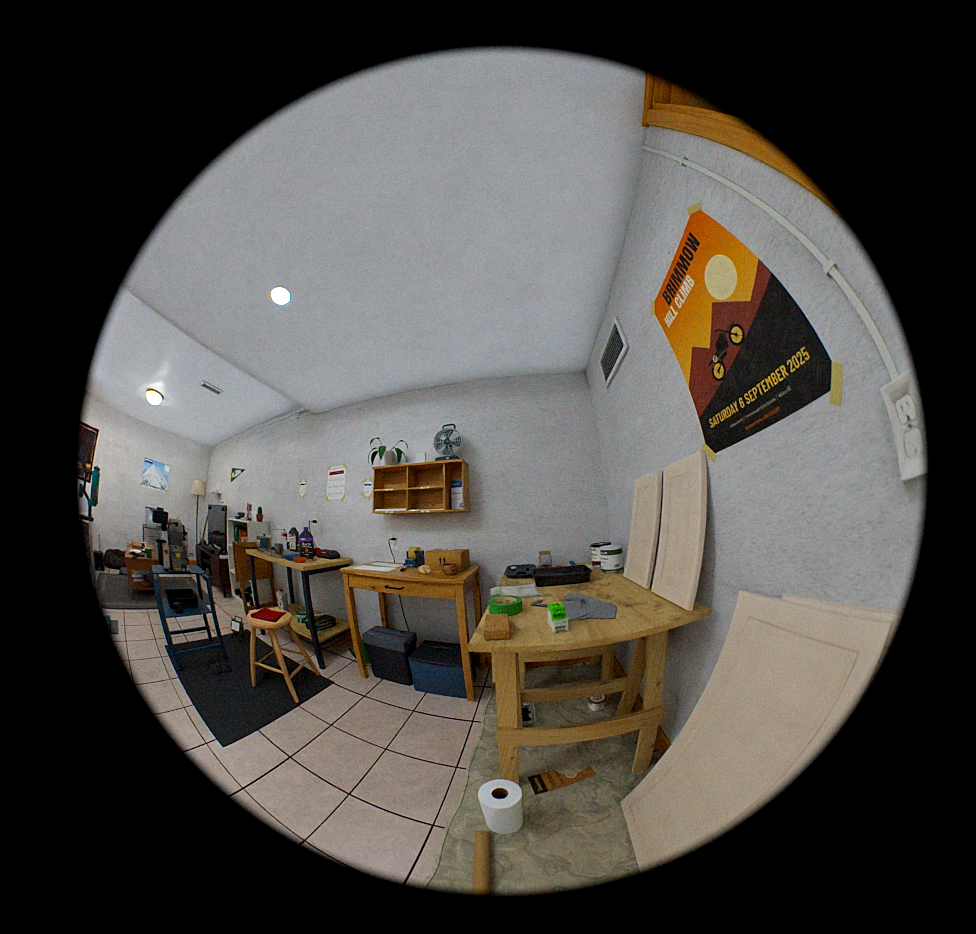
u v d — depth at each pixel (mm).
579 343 1325
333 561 1339
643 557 764
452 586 1056
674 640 573
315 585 1534
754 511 330
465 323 1142
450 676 967
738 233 153
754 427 320
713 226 203
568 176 365
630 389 955
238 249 259
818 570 133
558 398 1621
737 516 386
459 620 1016
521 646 446
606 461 1410
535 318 1127
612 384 1161
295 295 669
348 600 1087
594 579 943
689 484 557
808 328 116
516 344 1343
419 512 1420
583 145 226
